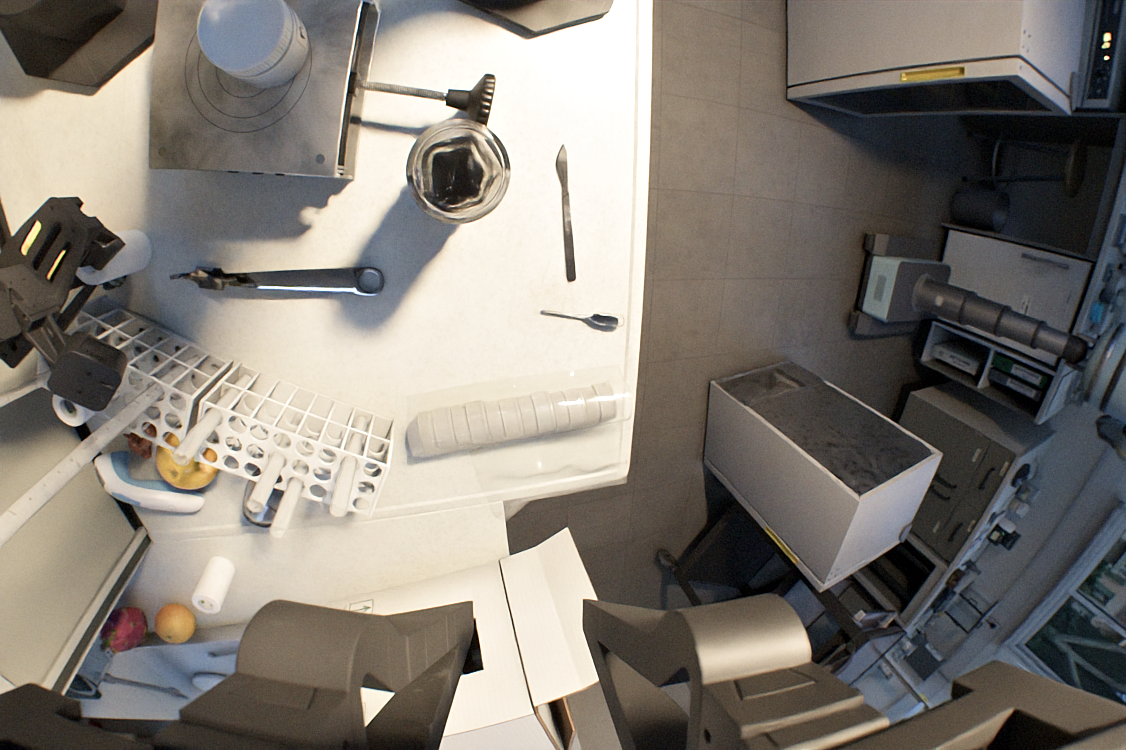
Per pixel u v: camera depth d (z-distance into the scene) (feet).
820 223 5.180
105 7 0.611
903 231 5.719
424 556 1.932
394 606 1.859
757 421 4.819
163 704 1.955
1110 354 2.592
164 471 1.148
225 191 1.053
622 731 0.255
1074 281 3.872
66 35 0.589
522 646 1.604
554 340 1.632
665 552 7.201
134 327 1.074
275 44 0.628
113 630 1.321
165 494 1.282
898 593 8.185
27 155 0.734
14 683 0.619
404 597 1.905
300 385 1.409
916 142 5.024
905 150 5.034
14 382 0.840
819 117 4.458
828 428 4.423
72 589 0.947
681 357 5.475
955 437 6.223
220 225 1.091
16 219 0.792
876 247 5.268
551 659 1.527
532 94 1.211
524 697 1.419
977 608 6.132
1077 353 3.141
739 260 5.078
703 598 8.609
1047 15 1.657
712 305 5.260
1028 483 5.883
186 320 1.172
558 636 1.613
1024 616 5.934
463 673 1.905
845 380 6.789
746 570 7.396
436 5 1.000
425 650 0.248
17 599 0.719
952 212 5.839
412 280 1.378
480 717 1.355
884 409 7.670
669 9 3.485
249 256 1.166
